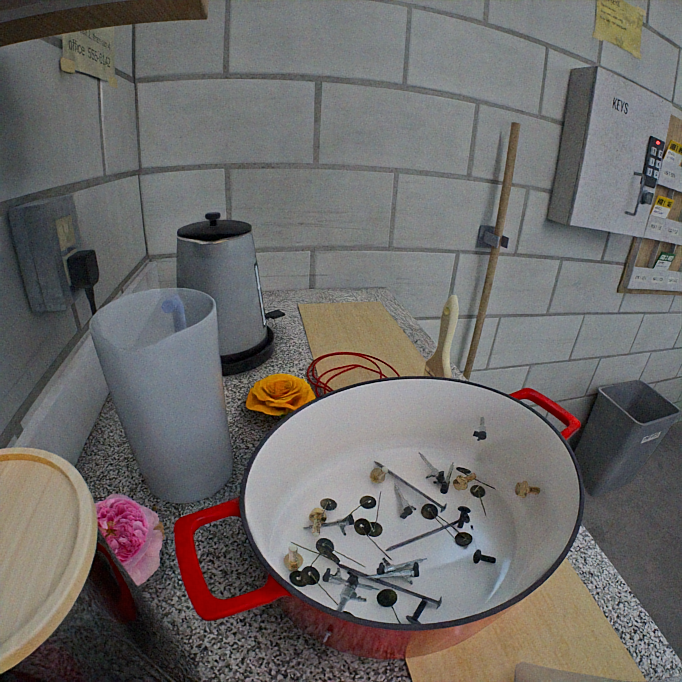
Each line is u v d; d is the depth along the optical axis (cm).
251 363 59.0
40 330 36.0
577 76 75.0
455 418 41.2
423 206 89.4
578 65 76.2
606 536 123.6
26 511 11.6
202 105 67.6
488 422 39.5
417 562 29.8
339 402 37.5
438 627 17.3
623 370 142.9
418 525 34.7
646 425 117.3
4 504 11.6
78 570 9.8
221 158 74.2
